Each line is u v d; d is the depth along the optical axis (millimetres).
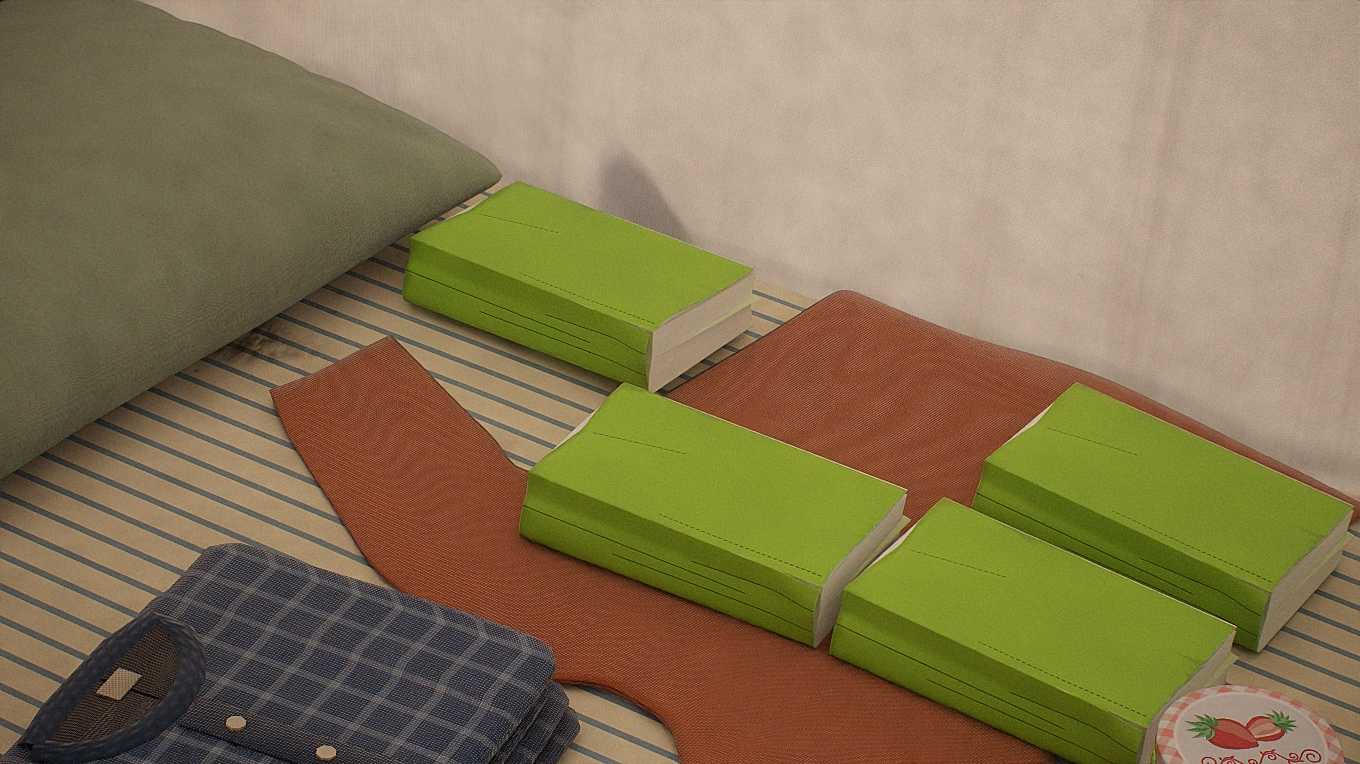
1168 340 2210
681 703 1772
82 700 1659
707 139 2321
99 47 2069
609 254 2063
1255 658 1851
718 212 2344
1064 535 1885
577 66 2351
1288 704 1583
